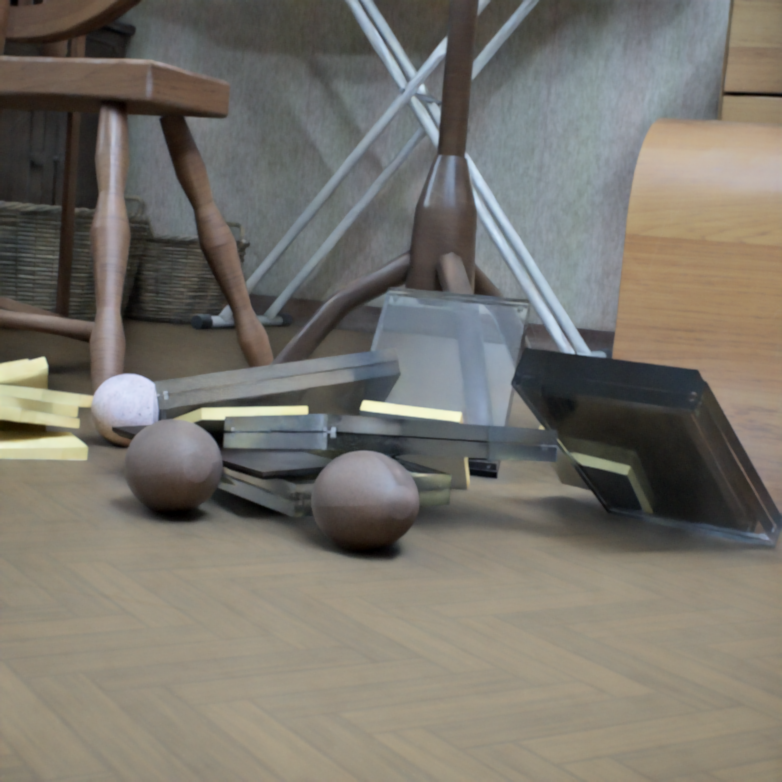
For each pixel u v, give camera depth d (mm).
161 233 2818
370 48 2812
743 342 1018
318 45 2861
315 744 485
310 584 712
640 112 2587
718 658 638
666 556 857
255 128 2936
